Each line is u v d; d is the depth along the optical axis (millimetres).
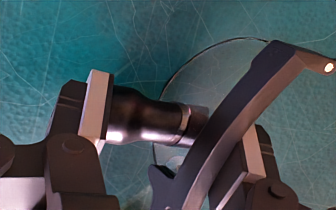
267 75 163
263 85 161
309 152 233
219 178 171
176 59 204
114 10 192
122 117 182
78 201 120
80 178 133
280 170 233
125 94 186
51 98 200
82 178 133
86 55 196
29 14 187
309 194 241
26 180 135
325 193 243
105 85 169
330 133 231
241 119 164
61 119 156
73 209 118
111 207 122
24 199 140
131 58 200
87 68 198
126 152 215
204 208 233
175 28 199
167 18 197
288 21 207
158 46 201
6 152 132
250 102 162
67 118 157
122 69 201
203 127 174
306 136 229
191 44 203
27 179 135
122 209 225
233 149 168
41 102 200
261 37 208
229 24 203
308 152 232
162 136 188
